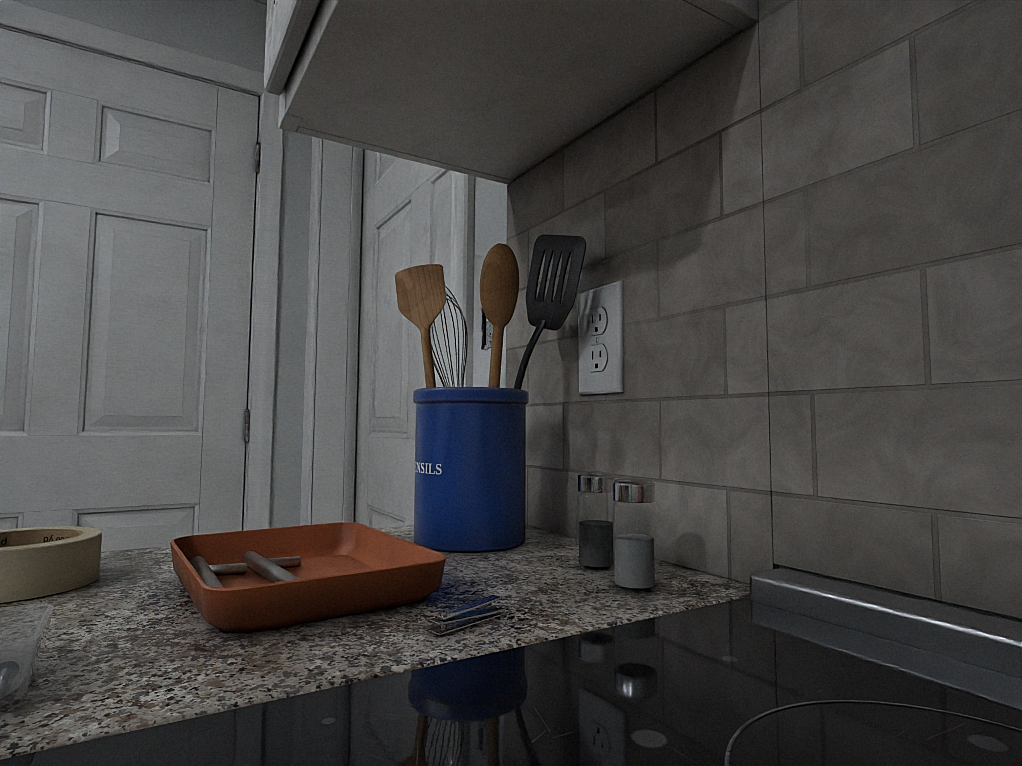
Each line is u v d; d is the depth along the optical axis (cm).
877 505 39.4
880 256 40.0
